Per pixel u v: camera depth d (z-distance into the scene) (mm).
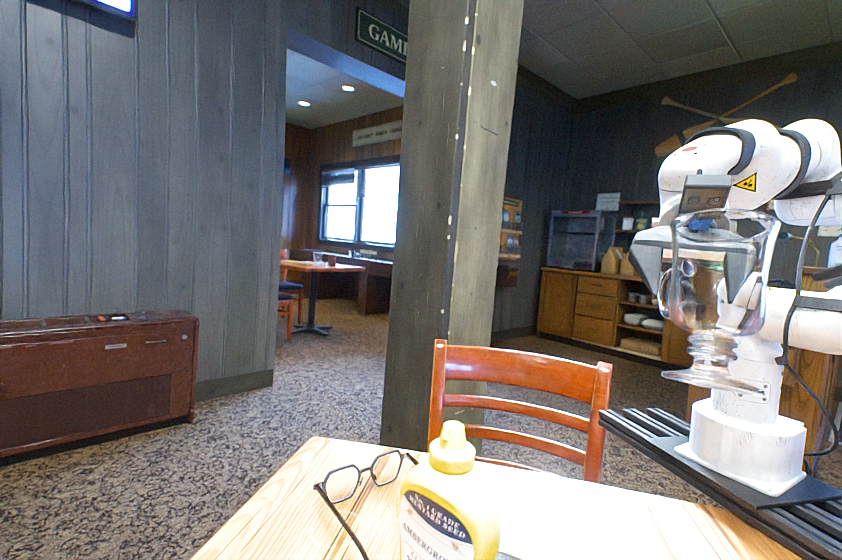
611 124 5110
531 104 4742
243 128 2630
